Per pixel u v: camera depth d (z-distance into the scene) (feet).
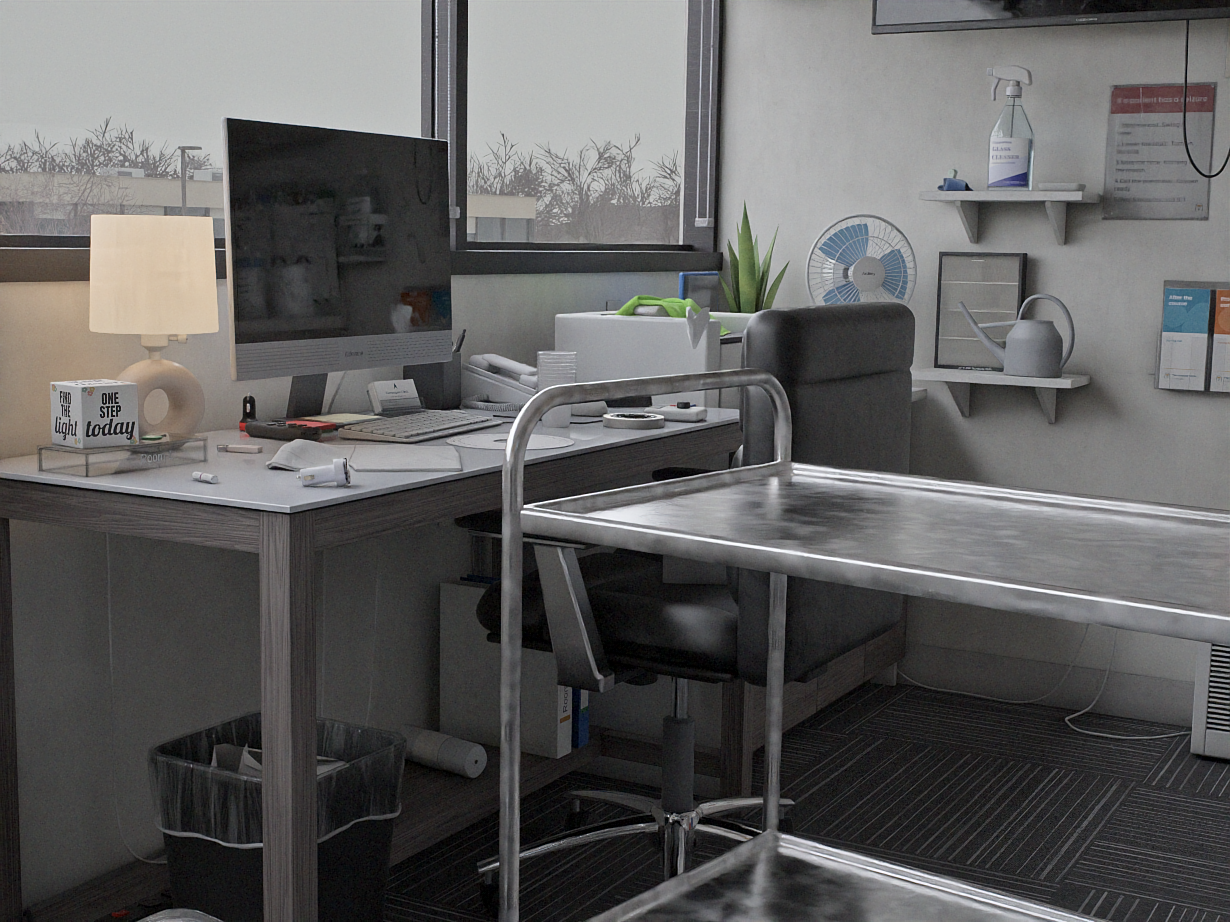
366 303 8.631
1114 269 11.961
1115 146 11.858
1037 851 9.512
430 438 8.071
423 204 9.024
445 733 10.248
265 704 6.225
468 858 9.248
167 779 6.824
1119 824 9.983
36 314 7.420
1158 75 11.664
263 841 6.309
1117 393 12.049
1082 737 11.746
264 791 6.277
